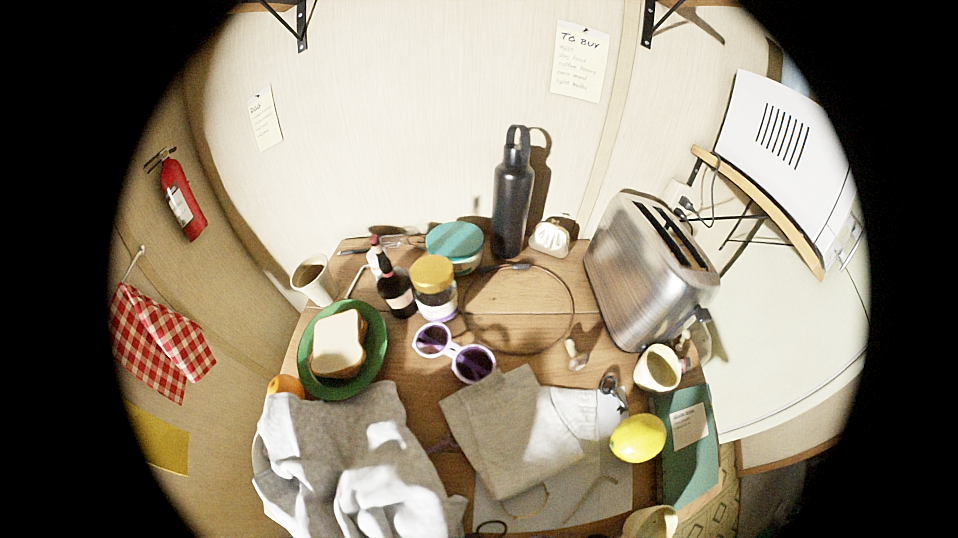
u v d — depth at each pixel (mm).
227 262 397
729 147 200
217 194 281
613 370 325
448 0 122
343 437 226
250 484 248
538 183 434
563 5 122
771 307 316
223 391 317
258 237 467
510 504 200
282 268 599
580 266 478
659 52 146
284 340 725
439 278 300
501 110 310
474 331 369
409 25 156
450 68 239
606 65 210
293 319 802
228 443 249
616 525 158
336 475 171
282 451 157
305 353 300
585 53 198
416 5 122
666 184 393
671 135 290
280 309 712
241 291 477
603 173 396
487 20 163
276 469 132
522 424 268
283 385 217
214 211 295
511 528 175
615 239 334
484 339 360
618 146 344
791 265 215
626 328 311
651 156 345
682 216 383
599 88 250
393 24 147
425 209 482
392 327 365
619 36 149
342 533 107
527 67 239
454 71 245
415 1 114
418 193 447
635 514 150
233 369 395
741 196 341
